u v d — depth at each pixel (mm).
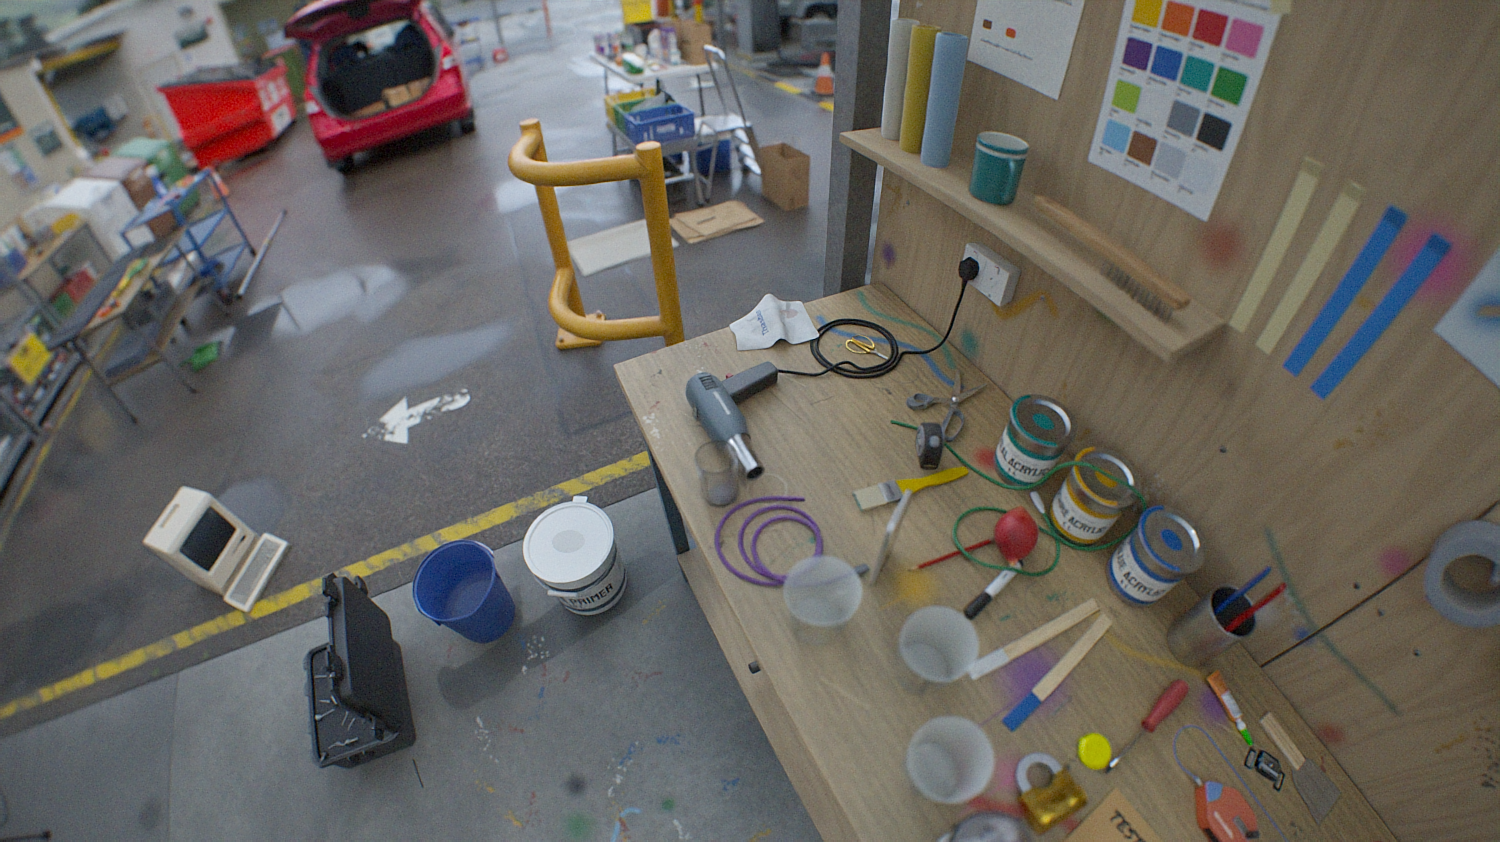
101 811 1028
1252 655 692
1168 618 746
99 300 1999
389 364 2579
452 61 4460
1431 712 418
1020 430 846
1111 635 737
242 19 9759
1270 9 394
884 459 977
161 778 1161
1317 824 497
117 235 3412
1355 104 363
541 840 1240
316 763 1201
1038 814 552
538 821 1275
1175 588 779
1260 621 669
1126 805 568
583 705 1511
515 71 7471
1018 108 789
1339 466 511
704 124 3478
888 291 1323
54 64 4605
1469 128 272
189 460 2142
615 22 10641
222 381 2563
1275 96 438
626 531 1924
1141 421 804
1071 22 628
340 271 3316
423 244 3464
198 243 2894
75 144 5278
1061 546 847
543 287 2979
